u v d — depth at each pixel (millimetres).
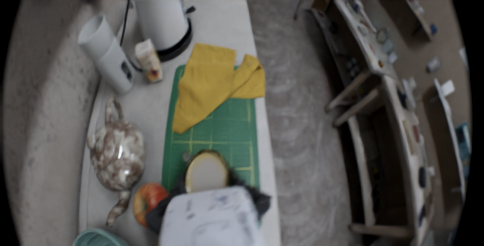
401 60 813
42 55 126
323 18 1783
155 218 135
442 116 426
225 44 431
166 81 366
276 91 1496
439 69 420
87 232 164
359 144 1124
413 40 637
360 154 1093
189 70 377
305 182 1226
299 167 1265
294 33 1881
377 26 1035
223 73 377
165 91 357
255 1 2025
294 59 1696
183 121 325
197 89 346
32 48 96
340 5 1032
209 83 367
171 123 329
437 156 467
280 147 1306
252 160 326
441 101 430
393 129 704
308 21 2073
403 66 799
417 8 513
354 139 1135
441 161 423
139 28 425
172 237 96
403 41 751
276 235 281
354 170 1322
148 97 345
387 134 1054
